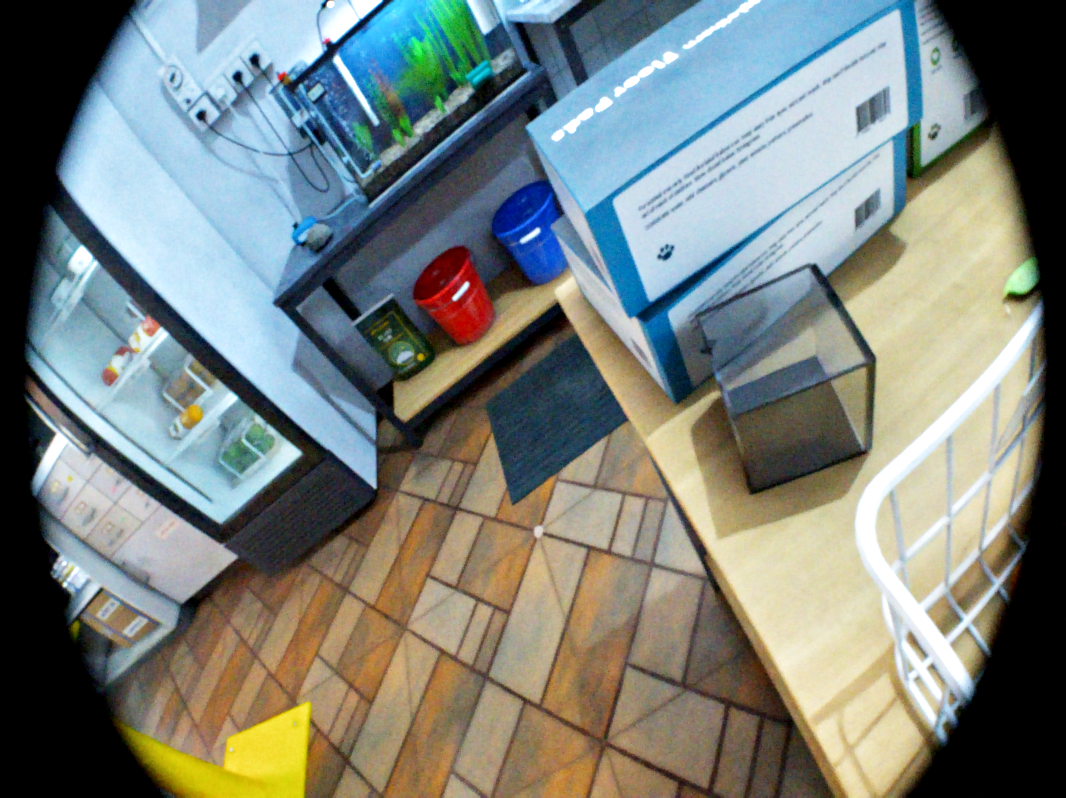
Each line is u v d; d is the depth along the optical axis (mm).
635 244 285
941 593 194
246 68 1355
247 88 1413
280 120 1496
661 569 1080
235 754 1388
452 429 1799
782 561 256
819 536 252
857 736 191
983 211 298
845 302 327
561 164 322
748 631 764
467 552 1413
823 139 272
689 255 298
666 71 325
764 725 800
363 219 1344
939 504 225
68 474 1488
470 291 1688
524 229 1601
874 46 243
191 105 1344
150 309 1149
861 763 183
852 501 253
